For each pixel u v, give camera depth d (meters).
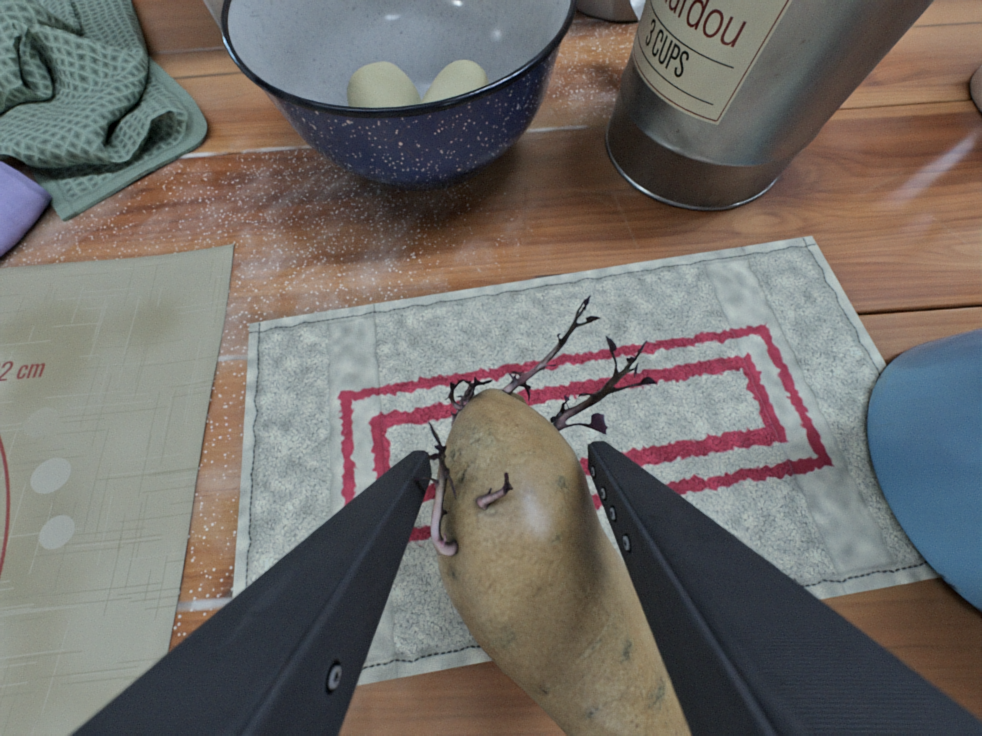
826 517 0.159
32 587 0.162
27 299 0.214
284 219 0.230
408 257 0.218
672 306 0.196
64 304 0.212
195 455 0.180
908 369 0.166
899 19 0.136
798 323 0.191
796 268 0.202
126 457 0.180
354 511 0.070
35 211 0.229
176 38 0.298
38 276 0.219
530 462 0.090
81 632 0.155
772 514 0.160
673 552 0.051
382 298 0.208
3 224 0.219
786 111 0.165
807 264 0.203
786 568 0.153
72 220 0.235
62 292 0.215
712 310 0.195
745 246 0.208
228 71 0.282
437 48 0.249
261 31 0.192
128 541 0.167
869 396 0.177
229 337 0.202
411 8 0.237
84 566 0.164
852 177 0.229
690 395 0.179
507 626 0.078
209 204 0.236
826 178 0.229
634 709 0.078
